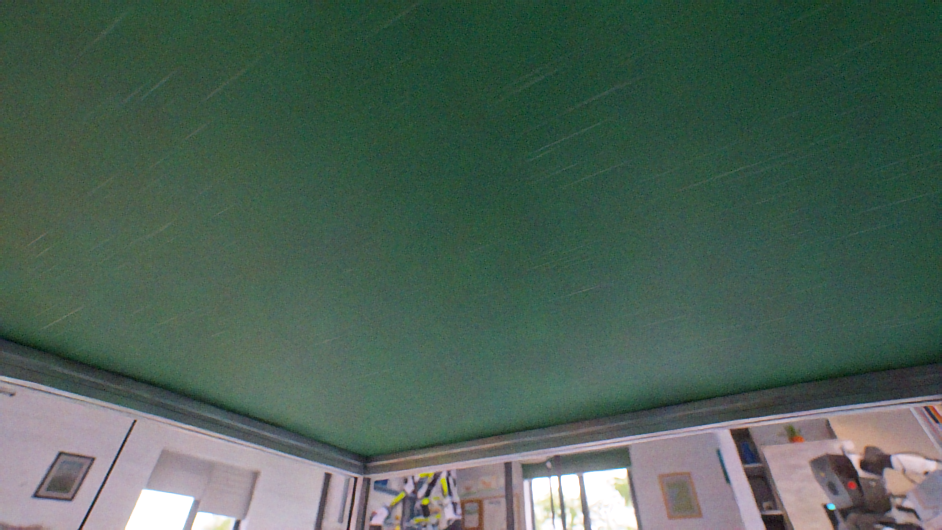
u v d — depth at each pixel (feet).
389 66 0.952
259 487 20.805
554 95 1.006
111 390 2.241
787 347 1.992
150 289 1.642
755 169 1.173
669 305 1.715
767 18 0.870
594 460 19.179
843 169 1.172
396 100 1.018
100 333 1.914
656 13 0.862
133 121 1.065
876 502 8.771
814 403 2.238
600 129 1.078
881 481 8.931
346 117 1.054
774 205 1.279
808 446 14.136
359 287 1.626
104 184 1.227
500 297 1.675
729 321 1.811
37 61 0.951
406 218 1.333
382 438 3.132
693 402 2.526
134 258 1.493
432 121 1.063
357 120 1.061
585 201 1.273
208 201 1.278
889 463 8.611
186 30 0.893
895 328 1.844
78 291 1.653
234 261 1.505
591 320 1.808
